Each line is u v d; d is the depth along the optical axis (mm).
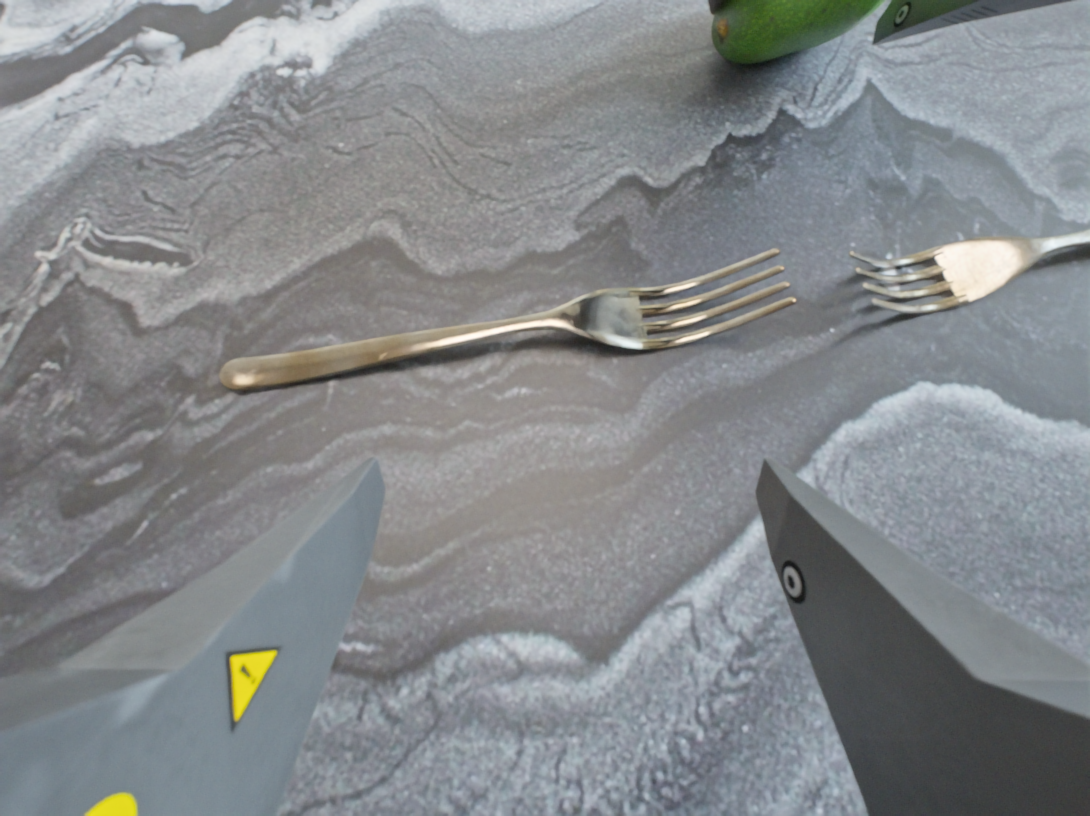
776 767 157
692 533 176
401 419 186
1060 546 177
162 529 173
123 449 181
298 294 199
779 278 205
